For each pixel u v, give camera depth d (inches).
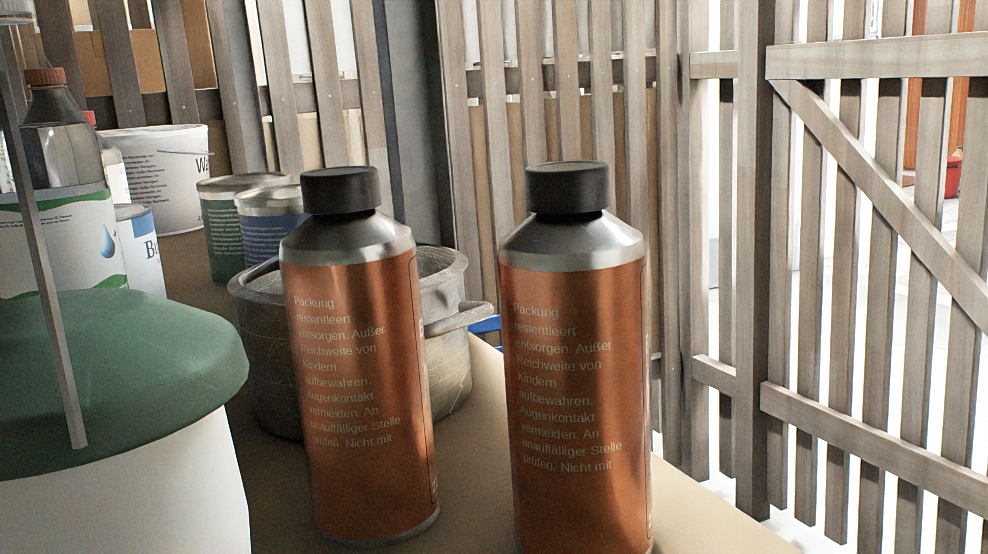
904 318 136.18
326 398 15.71
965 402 59.61
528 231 14.09
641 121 77.97
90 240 22.06
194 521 9.06
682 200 82.34
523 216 75.71
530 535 15.20
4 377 7.97
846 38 63.50
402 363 15.87
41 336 8.35
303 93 65.22
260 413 21.89
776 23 69.53
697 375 85.11
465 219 72.40
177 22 59.80
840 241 67.24
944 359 118.47
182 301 35.70
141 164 49.05
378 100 67.04
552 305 13.64
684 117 79.92
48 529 8.17
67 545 8.24
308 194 15.41
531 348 14.04
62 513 8.18
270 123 64.69
